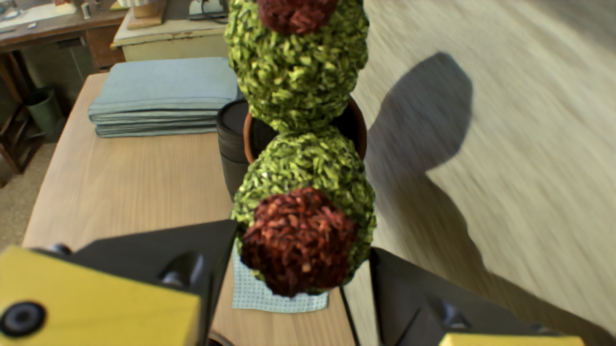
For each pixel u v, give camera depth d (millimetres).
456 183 180
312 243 107
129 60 868
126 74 668
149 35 816
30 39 1091
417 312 85
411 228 240
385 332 101
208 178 569
